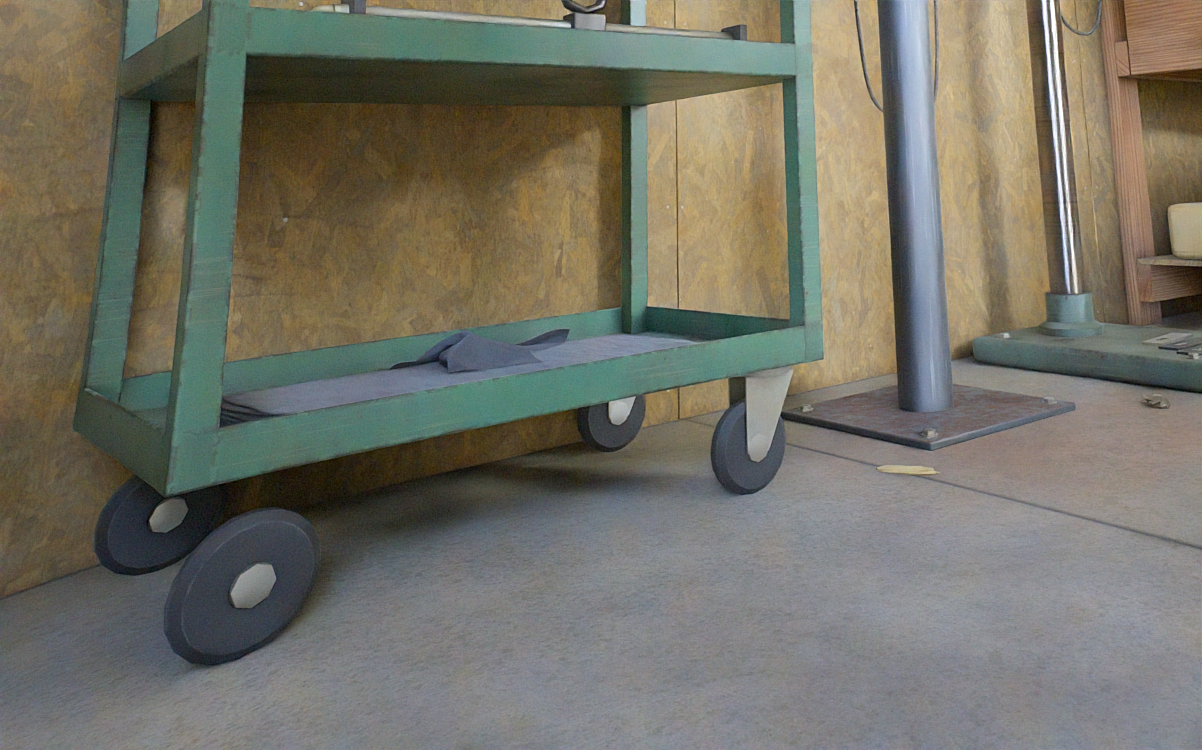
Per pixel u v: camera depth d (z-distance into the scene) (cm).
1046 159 222.0
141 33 128.7
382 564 114.0
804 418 167.9
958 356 220.2
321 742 79.6
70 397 125.0
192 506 121.8
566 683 84.0
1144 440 149.3
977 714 76.0
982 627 90.0
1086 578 99.8
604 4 132.7
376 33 104.7
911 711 76.7
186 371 90.5
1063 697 78.0
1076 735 73.1
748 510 124.7
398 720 81.0
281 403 106.6
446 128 156.8
